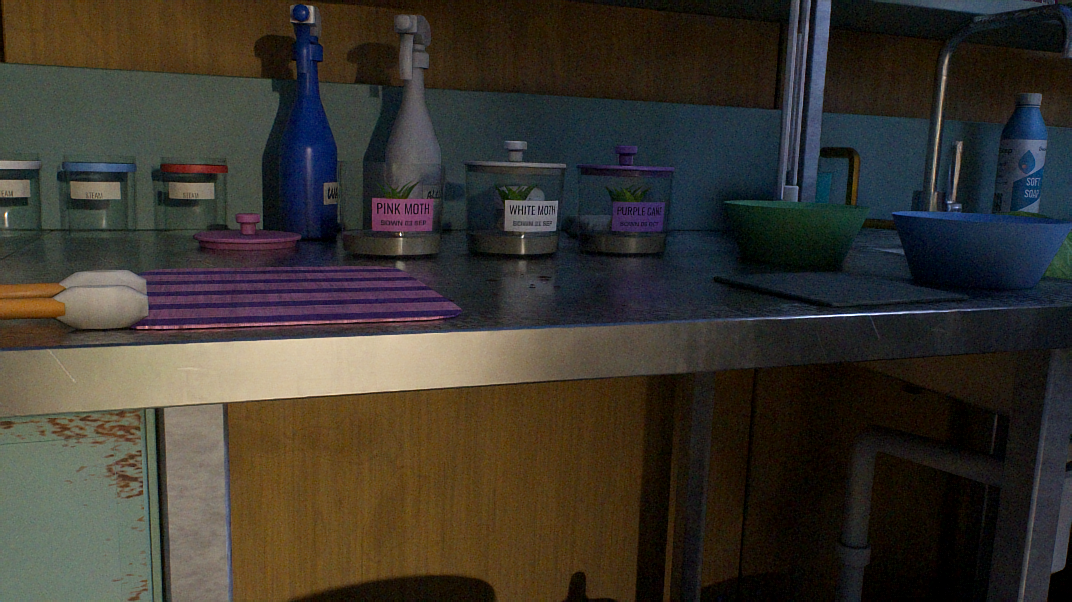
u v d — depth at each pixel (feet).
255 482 3.799
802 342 1.914
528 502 4.299
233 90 3.319
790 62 3.240
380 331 1.581
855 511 4.449
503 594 4.333
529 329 1.674
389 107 3.540
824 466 4.943
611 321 1.755
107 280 1.676
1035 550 2.462
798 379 4.774
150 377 1.442
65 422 1.491
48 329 1.504
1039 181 4.402
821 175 3.900
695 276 2.491
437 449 4.079
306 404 3.823
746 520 4.809
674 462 4.570
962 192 4.710
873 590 5.241
